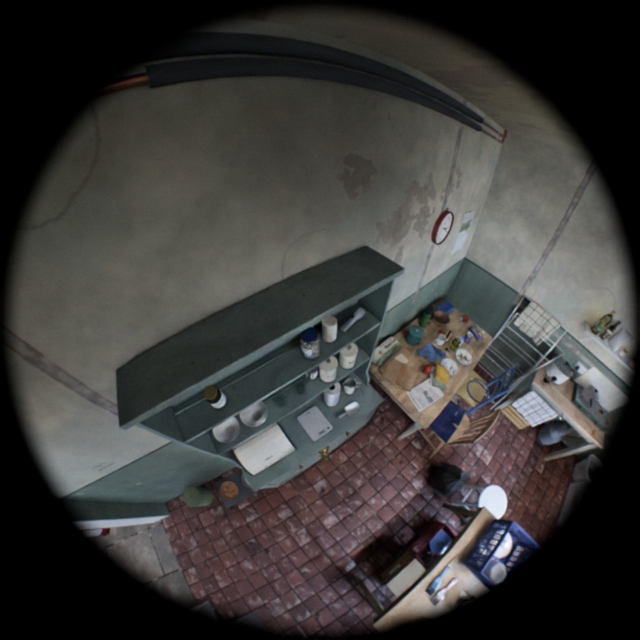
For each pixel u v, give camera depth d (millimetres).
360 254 902
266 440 1193
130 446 753
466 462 1727
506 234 1598
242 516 1490
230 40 200
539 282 1481
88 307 383
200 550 1190
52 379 366
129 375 514
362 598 939
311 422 1416
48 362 342
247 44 220
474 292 2246
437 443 1926
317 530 1425
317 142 517
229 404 814
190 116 298
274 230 643
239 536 1345
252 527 1421
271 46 242
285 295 733
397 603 599
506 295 1880
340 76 359
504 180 1341
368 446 1990
